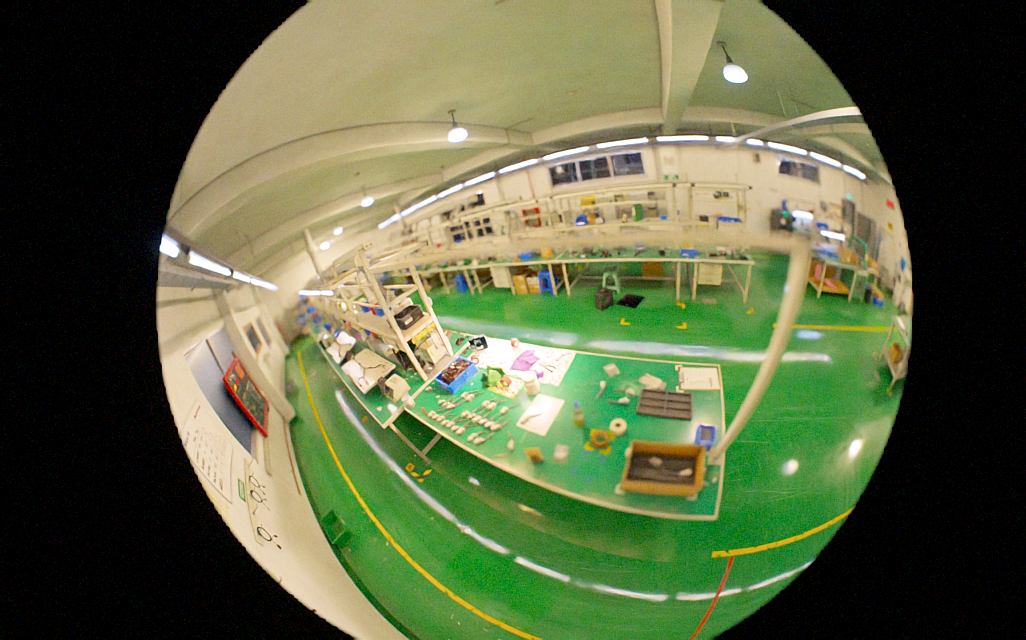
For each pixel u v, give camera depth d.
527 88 1.933
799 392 1.304
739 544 0.531
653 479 0.884
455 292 6.589
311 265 7.796
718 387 1.223
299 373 4.292
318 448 2.083
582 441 1.241
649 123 3.078
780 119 1.444
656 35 0.772
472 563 1.010
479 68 1.287
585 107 2.864
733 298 3.202
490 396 1.747
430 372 2.168
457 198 9.102
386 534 1.159
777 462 0.922
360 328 2.514
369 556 0.858
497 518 1.413
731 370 2.069
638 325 3.361
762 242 0.401
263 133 0.464
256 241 1.921
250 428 1.013
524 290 5.285
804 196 2.963
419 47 0.734
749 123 1.949
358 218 6.067
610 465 1.051
